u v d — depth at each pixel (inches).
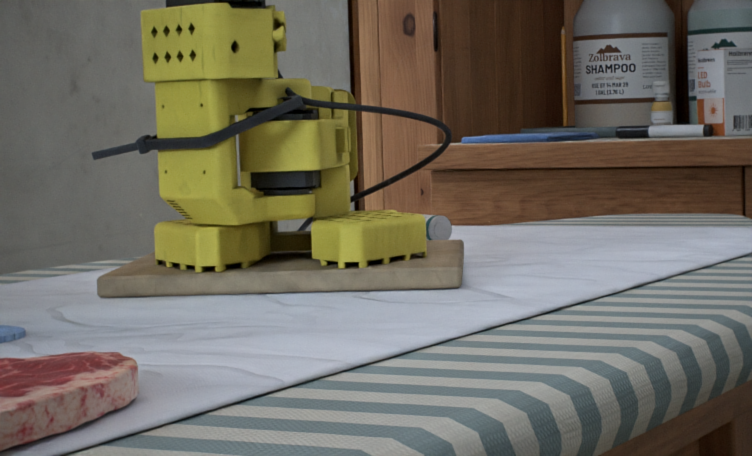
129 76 44.60
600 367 19.87
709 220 42.34
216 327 23.26
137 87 44.89
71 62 42.60
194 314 24.82
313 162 27.71
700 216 43.86
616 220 43.38
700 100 96.12
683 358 21.58
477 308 24.57
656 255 31.94
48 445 15.51
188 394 17.93
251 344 21.48
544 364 19.94
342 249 27.30
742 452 27.62
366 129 102.25
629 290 27.39
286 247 29.81
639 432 20.33
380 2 101.21
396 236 28.08
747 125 95.16
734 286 27.50
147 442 16.00
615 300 26.08
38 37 41.54
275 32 26.79
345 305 25.37
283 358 20.23
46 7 41.80
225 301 26.39
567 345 21.43
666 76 106.89
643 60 105.99
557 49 114.99
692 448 27.20
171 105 27.19
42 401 15.52
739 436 27.49
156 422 16.68
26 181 41.17
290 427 16.50
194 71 26.48
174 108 27.14
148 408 17.19
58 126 42.17
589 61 106.99
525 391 18.23
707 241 34.67
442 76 100.60
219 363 19.97
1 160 40.42
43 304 26.82
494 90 106.60
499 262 31.43
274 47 27.07
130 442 16.03
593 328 22.96
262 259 29.45
